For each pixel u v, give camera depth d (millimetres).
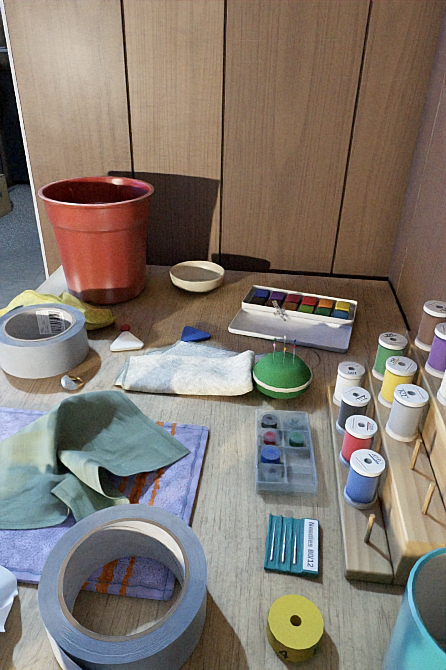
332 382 611
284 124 794
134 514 374
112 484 453
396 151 794
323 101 771
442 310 485
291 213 864
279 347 678
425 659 262
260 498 455
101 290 752
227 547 411
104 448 497
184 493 453
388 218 849
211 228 894
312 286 847
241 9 723
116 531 372
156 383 585
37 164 872
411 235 768
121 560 394
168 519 371
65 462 456
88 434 514
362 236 870
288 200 853
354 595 378
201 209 879
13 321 641
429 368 469
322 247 888
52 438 467
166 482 463
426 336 499
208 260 926
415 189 766
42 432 473
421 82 743
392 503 403
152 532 373
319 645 341
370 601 374
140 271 778
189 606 320
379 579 384
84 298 765
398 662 290
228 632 352
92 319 716
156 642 302
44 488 443
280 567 393
